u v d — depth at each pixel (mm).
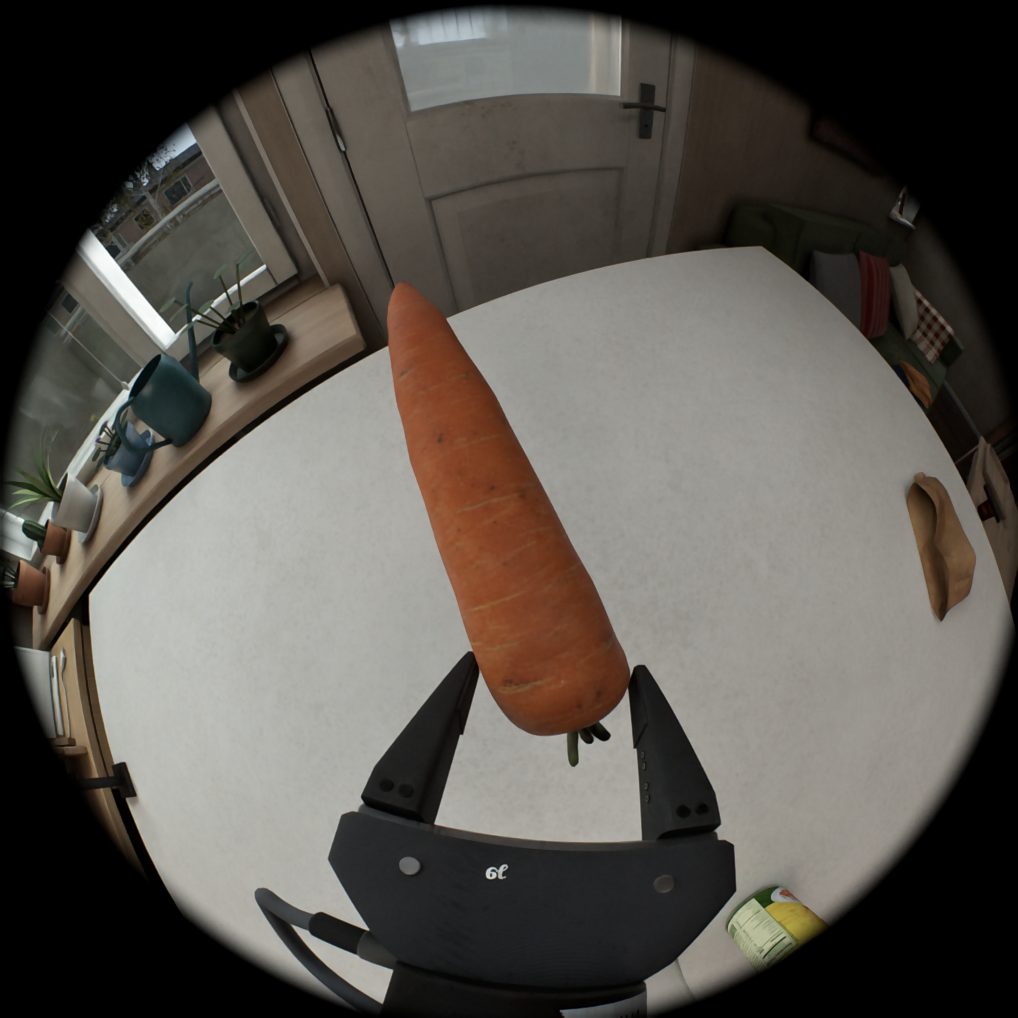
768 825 187
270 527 332
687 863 56
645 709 121
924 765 150
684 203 615
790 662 244
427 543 311
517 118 350
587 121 378
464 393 145
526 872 60
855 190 539
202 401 414
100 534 389
